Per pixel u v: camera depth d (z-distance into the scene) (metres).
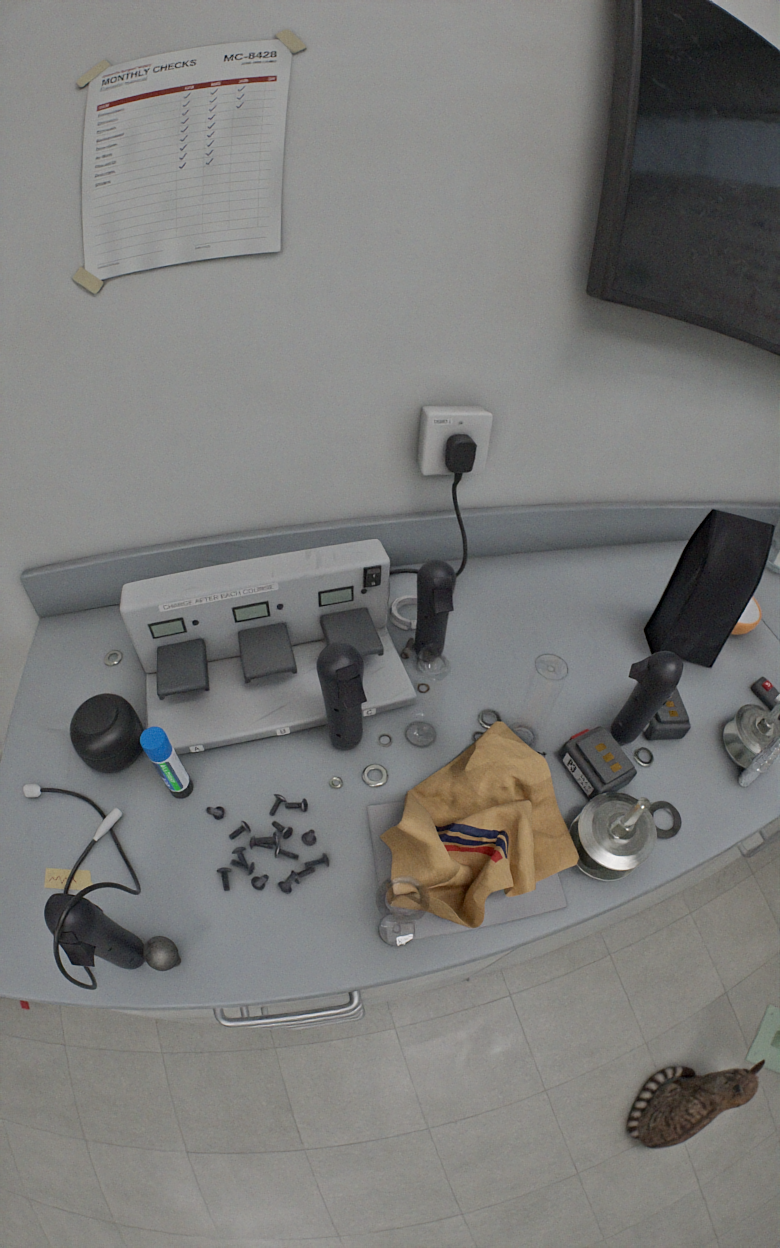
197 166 0.316
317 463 0.617
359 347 0.523
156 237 0.360
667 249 0.422
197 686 0.482
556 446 0.690
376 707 0.540
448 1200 0.585
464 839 0.415
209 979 0.332
